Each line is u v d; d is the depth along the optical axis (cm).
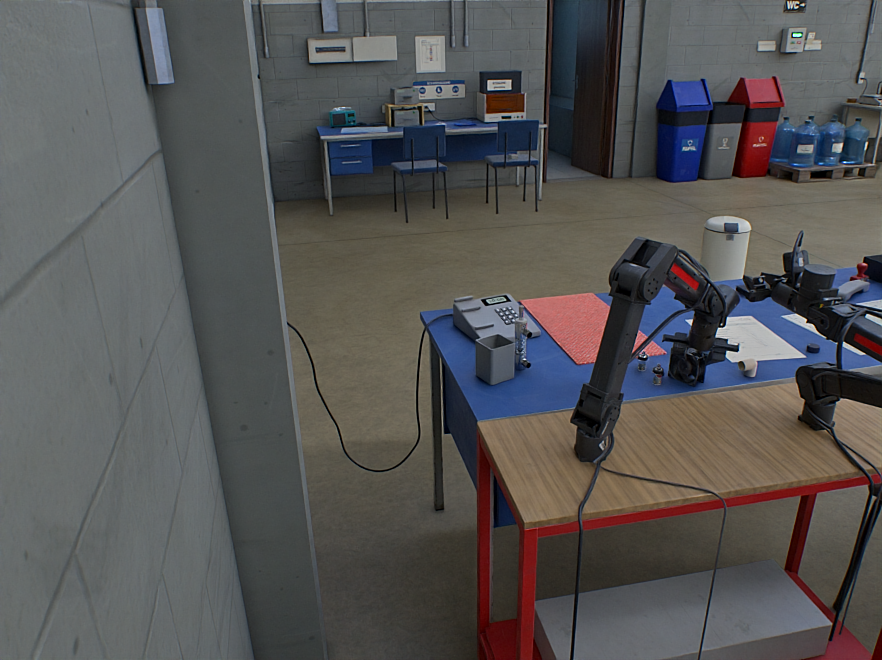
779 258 501.7
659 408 158.8
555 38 1082.1
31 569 44.2
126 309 75.5
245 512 135.7
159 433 84.8
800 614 164.8
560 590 207.9
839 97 810.6
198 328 119.5
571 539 228.8
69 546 51.2
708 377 174.0
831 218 603.7
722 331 200.0
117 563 62.3
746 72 773.4
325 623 198.2
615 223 602.8
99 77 74.2
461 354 189.9
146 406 79.7
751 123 747.9
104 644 56.3
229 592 126.3
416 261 514.4
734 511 239.8
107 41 79.3
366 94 694.5
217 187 111.2
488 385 172.8
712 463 138.1
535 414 159.8
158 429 84.5
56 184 57.0
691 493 129.3
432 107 708.6
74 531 52.6
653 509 128.1
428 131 594.5
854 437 145.4
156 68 97.6
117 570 62.0
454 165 741.9
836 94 808.3
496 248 540.7
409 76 696.8
